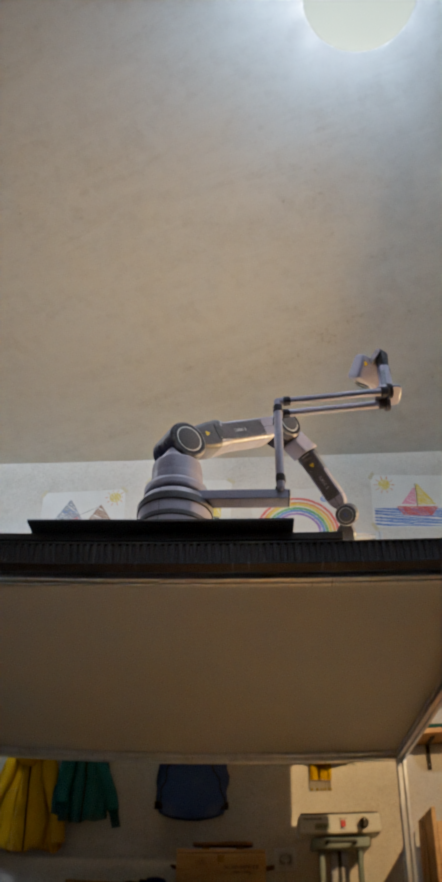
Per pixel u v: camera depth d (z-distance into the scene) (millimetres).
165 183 2491
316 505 3494
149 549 1259
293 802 2661
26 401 3399
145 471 3695
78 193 2525
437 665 1653
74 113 2285
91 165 2437
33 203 2557
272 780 2720
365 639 1530
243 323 2998
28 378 3276
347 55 2118
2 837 2582
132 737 2143
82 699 1874
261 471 3643
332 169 2433
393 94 2211
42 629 1522
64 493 3645
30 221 2617
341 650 1578
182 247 2705
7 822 2616
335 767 2732
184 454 1642
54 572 1290
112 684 1774
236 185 2493
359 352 3113
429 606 1405
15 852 2600
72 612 1449
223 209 2572
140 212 2586
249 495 1553
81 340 3088
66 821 2668
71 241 2688
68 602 1414
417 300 2877
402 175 2440
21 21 2045
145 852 2581
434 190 2481
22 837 2582
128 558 1249
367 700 1844
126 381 3282
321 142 2355
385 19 1783
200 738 2132
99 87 2215
